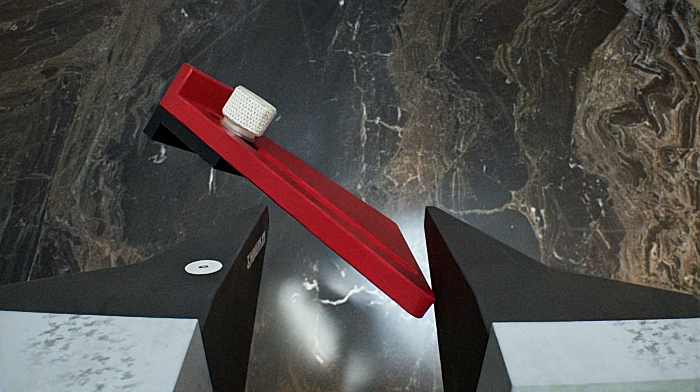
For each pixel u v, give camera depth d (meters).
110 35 0.385
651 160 0.334
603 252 0.313
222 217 0.330
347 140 0.346
